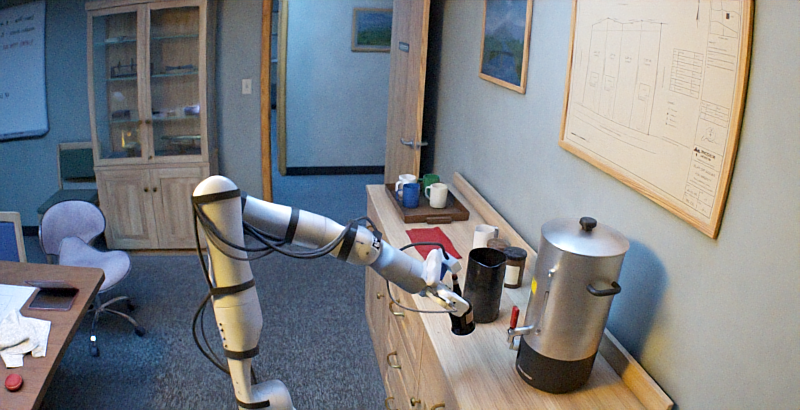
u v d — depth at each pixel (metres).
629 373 1.167
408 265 1.071
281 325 2.795
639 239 1.216
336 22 4.899
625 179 1.249
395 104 3.500
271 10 3.381
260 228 0.957
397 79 3.415
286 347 2.603
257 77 3.503
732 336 0.858
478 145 2.403
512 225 2.037
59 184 3.264
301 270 3.436
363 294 3.199
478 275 1.410
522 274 1.656
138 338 2.474
